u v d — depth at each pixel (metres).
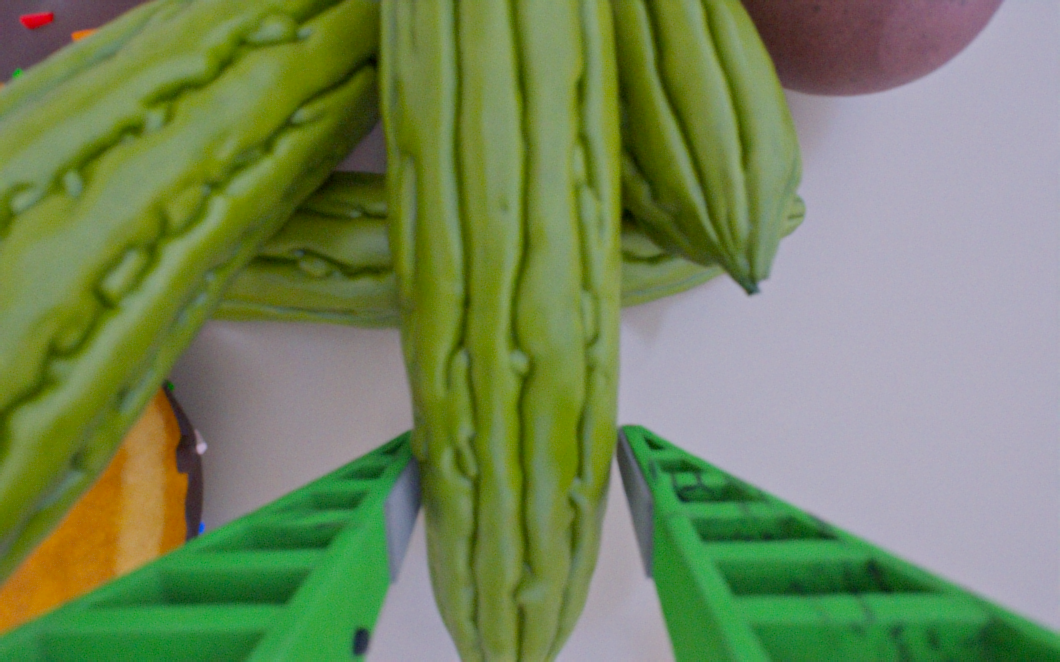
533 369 0.080
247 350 0.145
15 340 0.057
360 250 0.110
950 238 0.143
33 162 0.062
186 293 0.074
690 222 0.096
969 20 0.095
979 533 0.134
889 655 0.053
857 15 0.097
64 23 0.112
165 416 0.121
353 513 0.076
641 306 0.143
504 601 0.090
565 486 0.085
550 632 0.096
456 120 0.075
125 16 0.080
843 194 0.146
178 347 0.078
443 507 0.087
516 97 0.074
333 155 0.104
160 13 0.079
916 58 0.100
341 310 0.120
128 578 0.062
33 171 0.062
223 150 0.075
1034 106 0.147
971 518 0.135
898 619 0.052
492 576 0.089
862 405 0.139
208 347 0.145
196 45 0.076
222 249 0.078
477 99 0.073
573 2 0.075
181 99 0.073
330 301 0.115
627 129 0.100
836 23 0.100
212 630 0.053
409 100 0.076
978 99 0.148
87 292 0.062
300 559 0.065
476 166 0.074
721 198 0.091
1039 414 0.137
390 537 0.082
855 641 0.053
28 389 0.059
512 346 0.080
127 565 0.108
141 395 0.073
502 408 0.080
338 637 0.062
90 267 0.062
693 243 0.097
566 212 0.077
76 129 0.065
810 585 0.063
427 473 0.093
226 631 0.053
